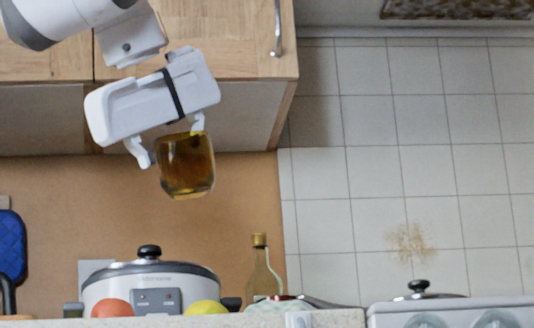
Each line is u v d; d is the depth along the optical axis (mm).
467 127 2551
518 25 2641
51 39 1659
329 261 2408
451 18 2572
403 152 2512
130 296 1945
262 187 2454
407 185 2487
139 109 1719
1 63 2114
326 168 2477
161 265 1978
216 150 2458
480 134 2550
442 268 2434
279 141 2484
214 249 2395
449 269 2435
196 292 1990
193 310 1861
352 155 2494
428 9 2532
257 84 2194
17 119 2250
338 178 2473
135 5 1710
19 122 2262
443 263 2438
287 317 1700
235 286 2375
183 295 1974
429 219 2467
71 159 2422
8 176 2392
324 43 2576
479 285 2432
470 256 2451
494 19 2589
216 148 2449
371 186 2476
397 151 2511
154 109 1733
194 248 2391
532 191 2520
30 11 1629
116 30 1707
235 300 2049
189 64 1779
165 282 1971
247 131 2383
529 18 2595
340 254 2416
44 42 1658
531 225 2492
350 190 2467
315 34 2575
